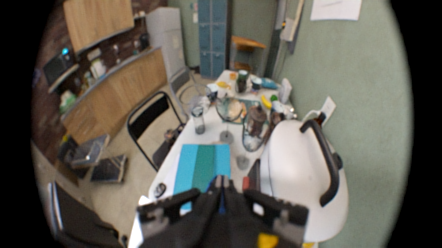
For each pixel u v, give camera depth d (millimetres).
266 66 2115
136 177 873
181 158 331
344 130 182
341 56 187
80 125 493
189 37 2471
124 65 1112
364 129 96
